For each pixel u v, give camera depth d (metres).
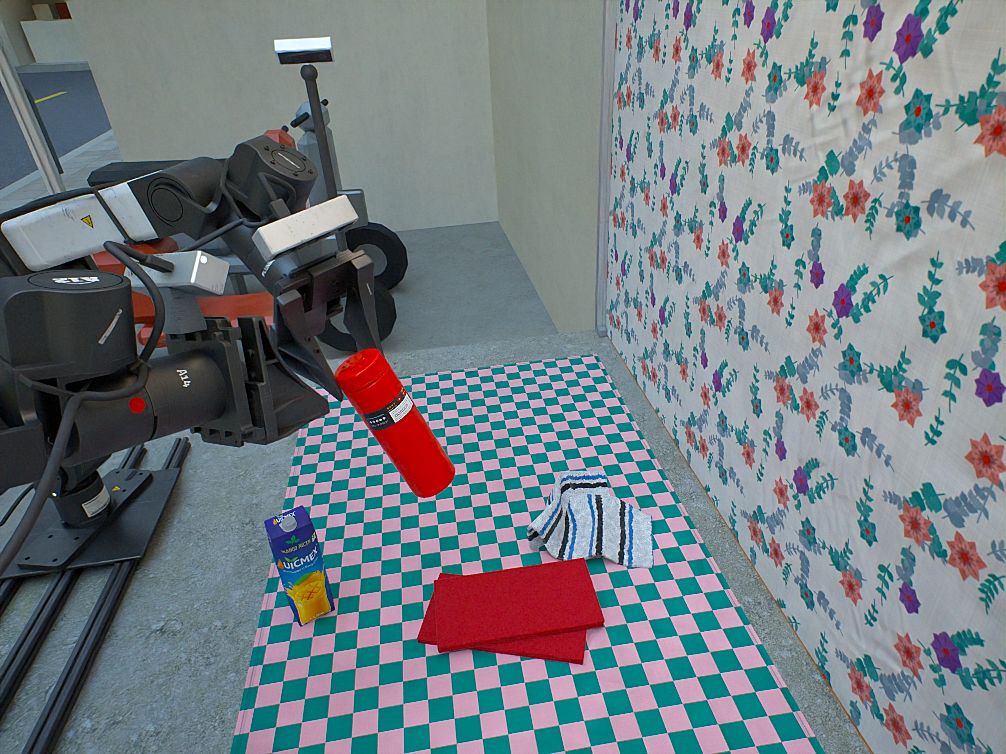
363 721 0.722
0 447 0.383
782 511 0.781
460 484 1.049
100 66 4.040
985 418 0.480
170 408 0.466
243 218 0.635
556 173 2.946
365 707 0.736
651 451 1.097
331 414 1.241
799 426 0.721
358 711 0.732
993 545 0.488
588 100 2.344
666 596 0.843
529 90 3.277
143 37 4.003
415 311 3.632
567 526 0.952
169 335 0.524
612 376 1.309
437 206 4.793
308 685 0.762
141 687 0.775
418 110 4.452
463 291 3.835
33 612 0.853
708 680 0.743
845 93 0.586
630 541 0.915
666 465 1.065
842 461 0.652
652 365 1.178
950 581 0.534
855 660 0.676
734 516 0.915
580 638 0.783
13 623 0.866
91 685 0.782
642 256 1.162
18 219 0.703
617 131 1.220
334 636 0.817
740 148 0.778
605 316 1.450
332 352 3.268
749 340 0.809
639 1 1.042
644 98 1.066
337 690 0.755
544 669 0.763
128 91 4.125
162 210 0.642
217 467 1.121
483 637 0.780
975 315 0.477
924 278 0.520
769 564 0.831
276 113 4.317
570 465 1.076
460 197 4.790
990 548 0.491
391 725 0.716
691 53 0.879
